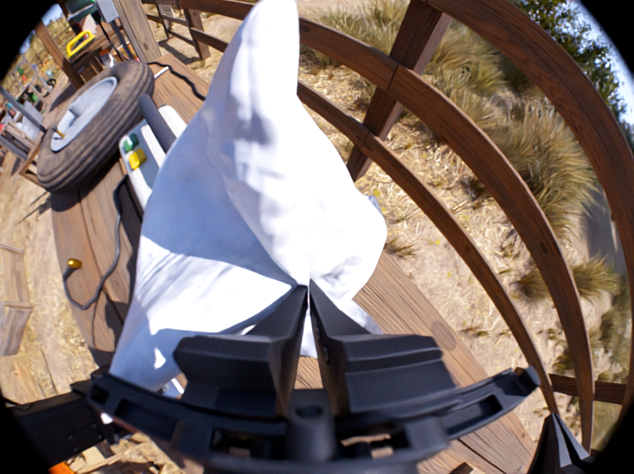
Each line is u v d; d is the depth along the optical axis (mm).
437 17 305
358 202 151
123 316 237
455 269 1241
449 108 500
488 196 1449
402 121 1523
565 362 1061
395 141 1448
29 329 627
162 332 69
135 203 287
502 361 1102
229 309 84
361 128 882
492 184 549
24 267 757
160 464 653
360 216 145
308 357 261
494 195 567
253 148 63
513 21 161
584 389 350
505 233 1381
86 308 218
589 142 186
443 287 1201
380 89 669
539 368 713
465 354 280
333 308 87
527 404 995
